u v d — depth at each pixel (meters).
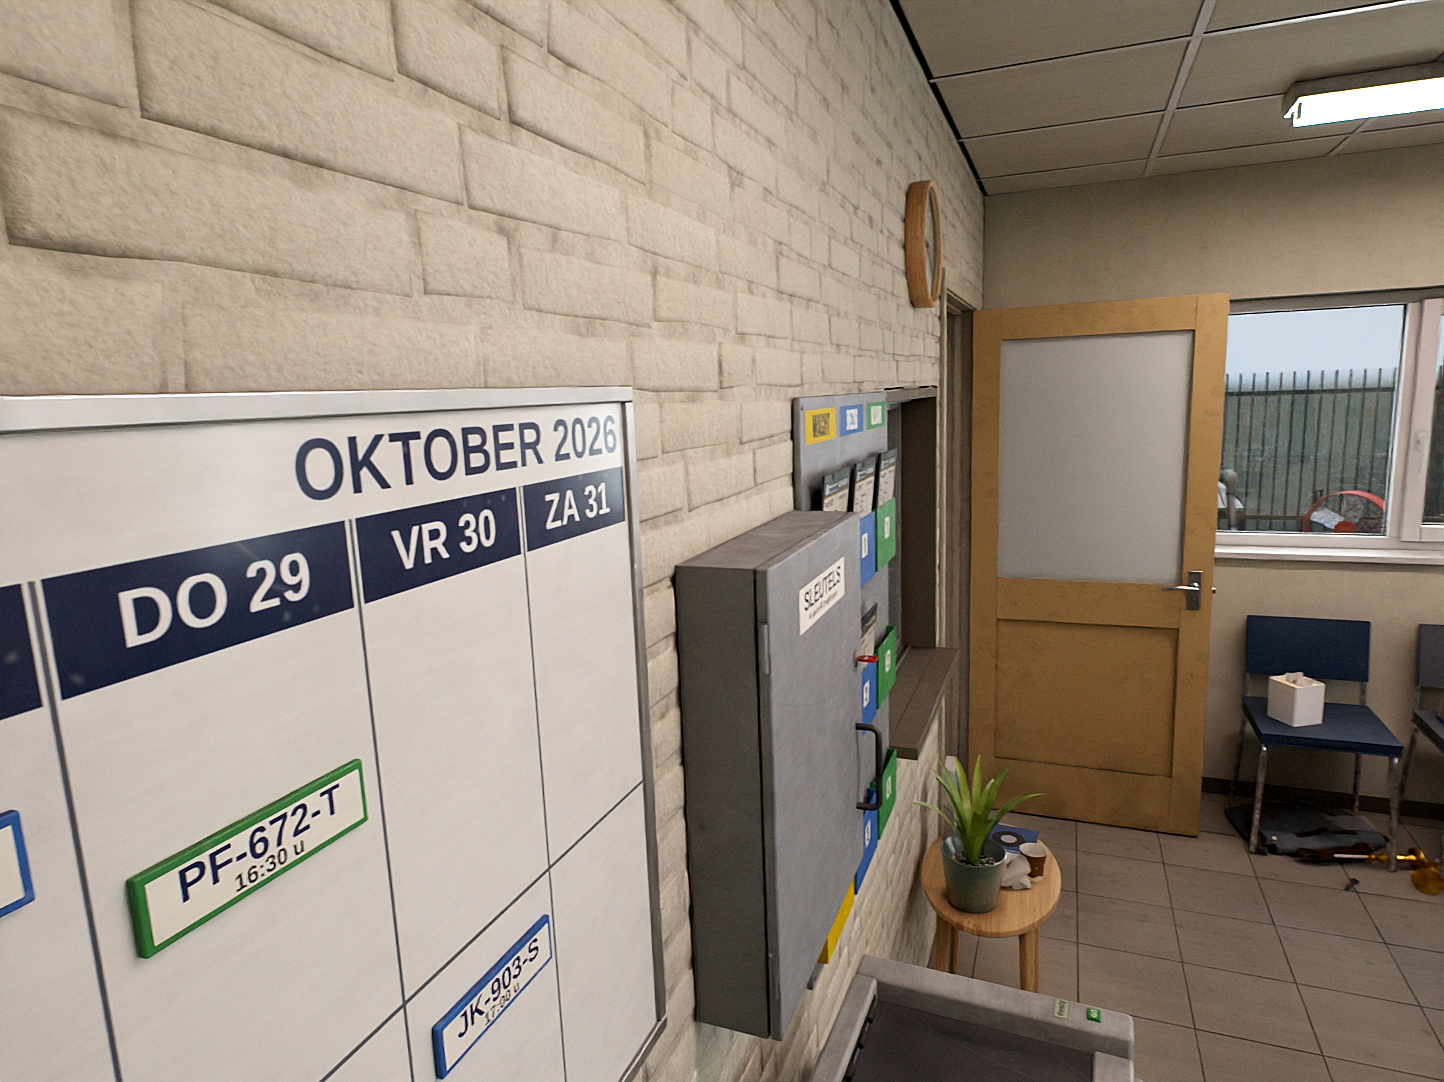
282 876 0.428
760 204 1.095
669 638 0.885
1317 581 3.509
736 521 1.046
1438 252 3.189
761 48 1.081
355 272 0.481
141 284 0.372
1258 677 3.648
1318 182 3.285
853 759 1.210
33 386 0.333
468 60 0.565
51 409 0.321
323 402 0.437
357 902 0.474
